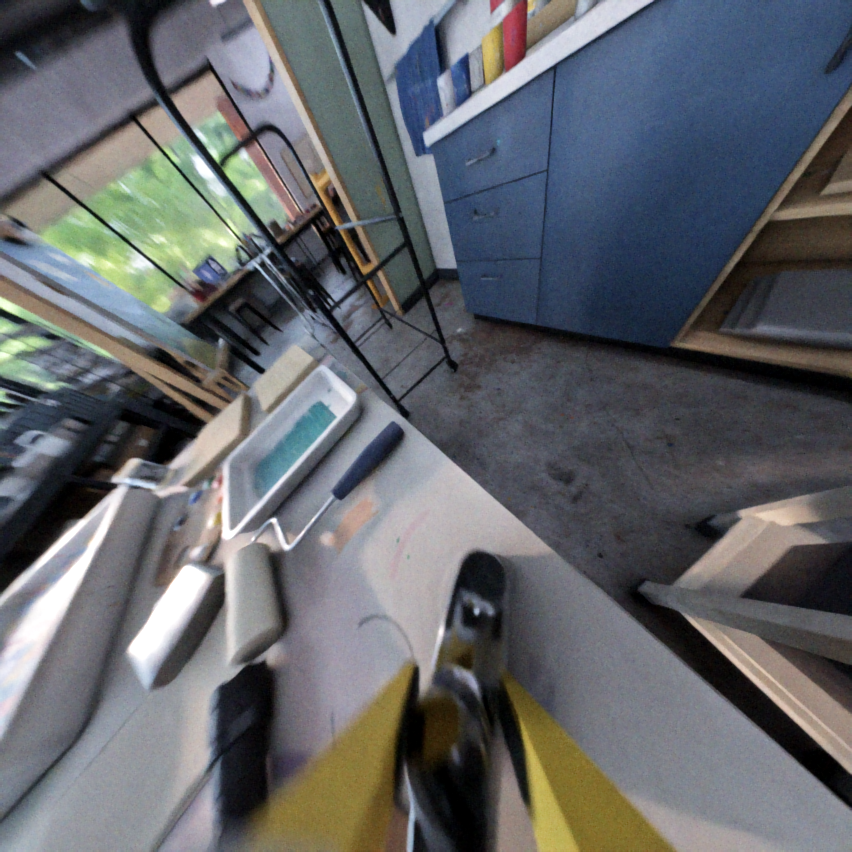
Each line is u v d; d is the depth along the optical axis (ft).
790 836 0.244
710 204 1.745
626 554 2.136
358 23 3.753
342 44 1.698
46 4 8.493
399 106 4.387
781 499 1.903
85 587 0.964
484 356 4.431
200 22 10.413
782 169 1.458
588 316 3.054
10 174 9.285
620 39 1.541
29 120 9.068
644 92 1.615
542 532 2.515
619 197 2.067
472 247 3.622
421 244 6.317
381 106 4.421
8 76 8.520
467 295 4.526
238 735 0.454
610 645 0.365
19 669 0.934
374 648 0.508
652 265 2.231
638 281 2.400
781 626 0.847
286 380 1.479
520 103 2.099
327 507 0.716
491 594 0.234
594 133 1.909
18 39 8.392
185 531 1.120
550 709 0.358
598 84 1.728
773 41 1.236
